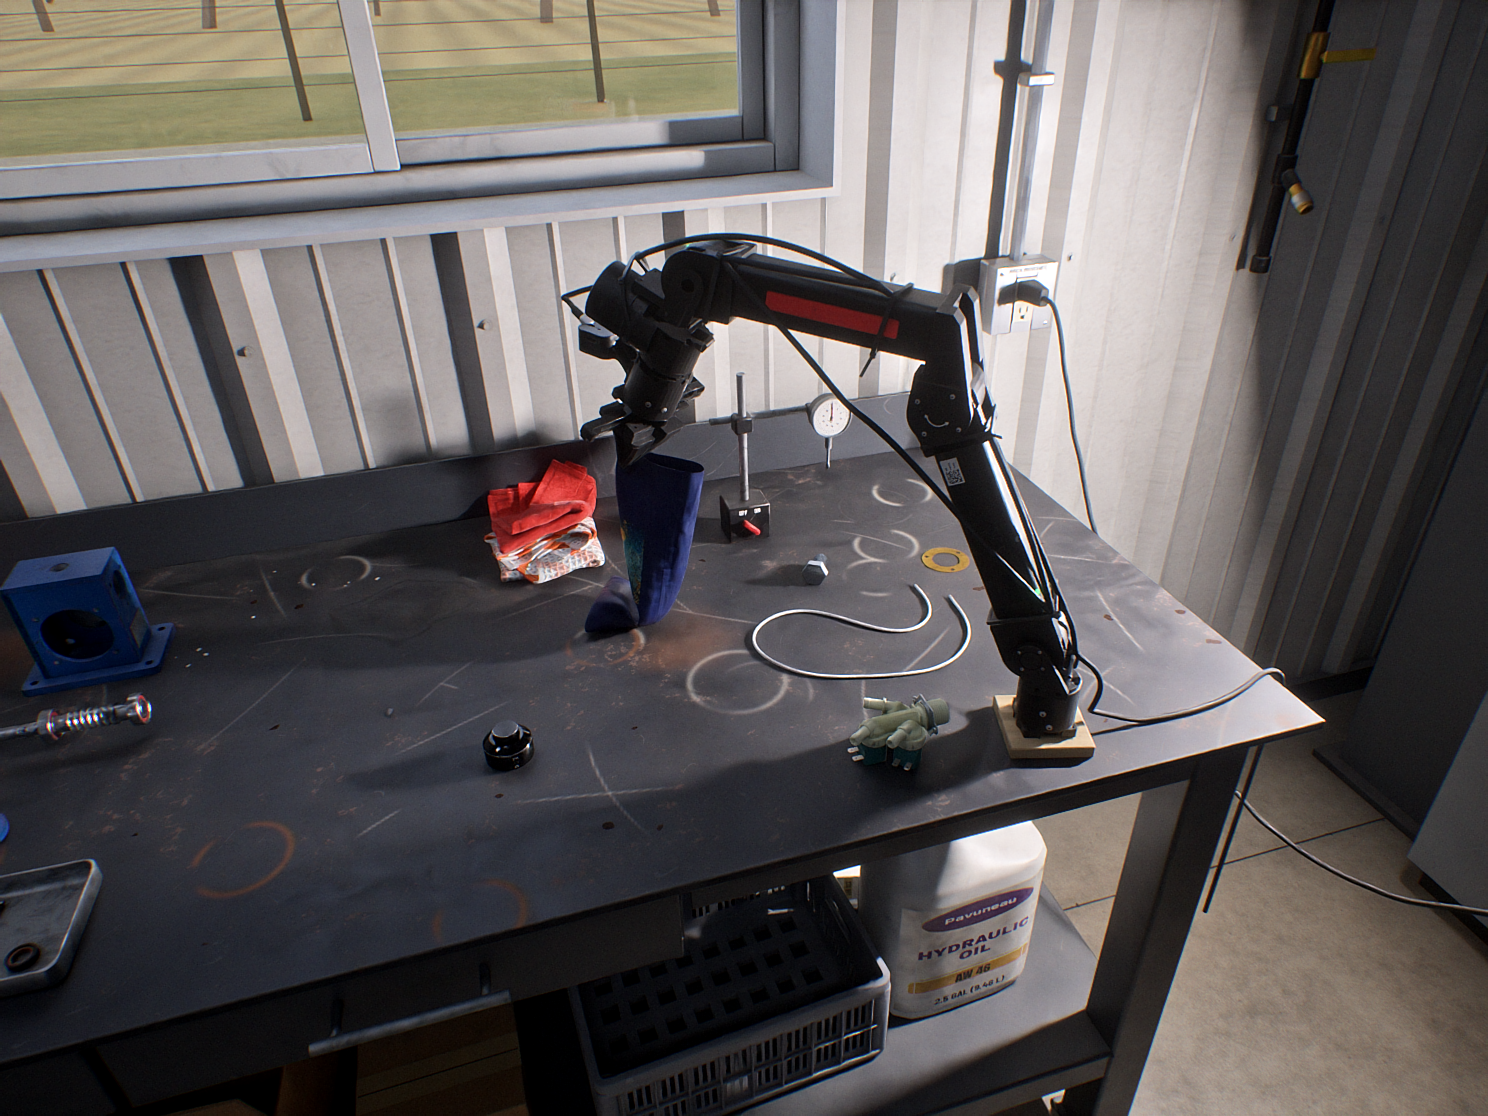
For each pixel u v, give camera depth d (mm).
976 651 1143
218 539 1357
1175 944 1254
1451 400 1971
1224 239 1616
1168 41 1437
